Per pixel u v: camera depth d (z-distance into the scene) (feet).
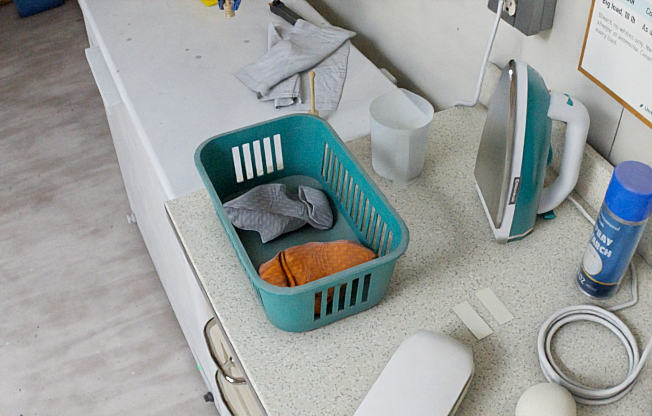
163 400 5.861
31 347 6.262
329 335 2.792
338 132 4.010
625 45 2.776
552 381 2.557
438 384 2.410
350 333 2.797
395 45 4.859
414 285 2.968
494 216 3.039
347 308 2.788
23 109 9.155
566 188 3.119
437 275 3.004
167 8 5.227
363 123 4.067
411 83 4.837
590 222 3.206
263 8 5.153
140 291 6.767
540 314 2.824
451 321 2.821
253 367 2.688
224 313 2.885
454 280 2.980
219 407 5.429
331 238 3.172
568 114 2.792
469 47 4.018
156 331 6.410
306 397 2.584
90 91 9.382
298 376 2.654
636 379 2.530
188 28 4.970
